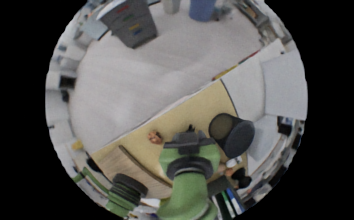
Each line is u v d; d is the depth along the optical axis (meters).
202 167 0.079
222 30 1.091
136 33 0.786
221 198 0.135
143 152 0.226
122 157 0.205
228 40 1.092
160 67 1.127
